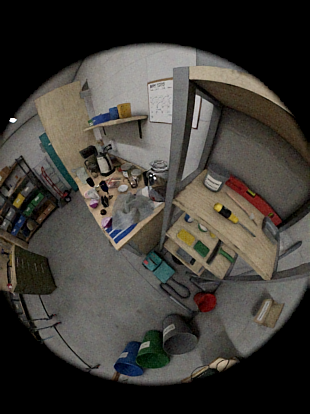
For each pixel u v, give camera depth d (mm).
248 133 162
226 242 240
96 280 1104
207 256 504
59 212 1822
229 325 310
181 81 55
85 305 856
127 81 214
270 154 138
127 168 761
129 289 1061
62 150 649
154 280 1127
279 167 129
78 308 799
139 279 1138
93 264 1234
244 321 228
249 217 256
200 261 493
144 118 394
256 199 260
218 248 511
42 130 684
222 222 256
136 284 1101
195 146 374
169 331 496
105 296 984
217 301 739
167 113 318
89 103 1044
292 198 118
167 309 896
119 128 621
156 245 1392
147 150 622
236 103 73
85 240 1446
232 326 276
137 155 744
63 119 413
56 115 316
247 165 247
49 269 1060
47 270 959
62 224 1631
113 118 408
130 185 794
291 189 112
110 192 764
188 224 625
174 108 109
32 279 507
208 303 800
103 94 357
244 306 364
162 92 227
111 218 581
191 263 793
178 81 57
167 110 304
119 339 588
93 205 637
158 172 481
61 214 1783
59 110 298
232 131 205
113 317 811
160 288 1043
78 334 474
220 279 435
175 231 604
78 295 929
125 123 538
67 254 1288
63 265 1169
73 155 795
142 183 800
